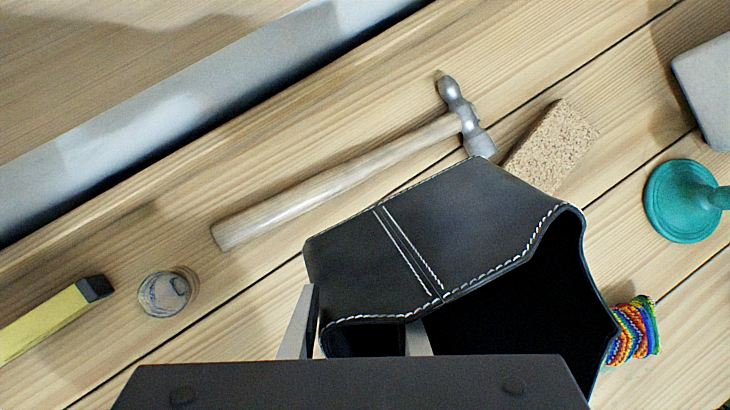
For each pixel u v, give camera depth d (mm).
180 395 130
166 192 526
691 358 622
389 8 509
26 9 181
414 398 131
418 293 194
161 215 523
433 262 210
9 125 247
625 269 616
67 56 221
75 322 500
